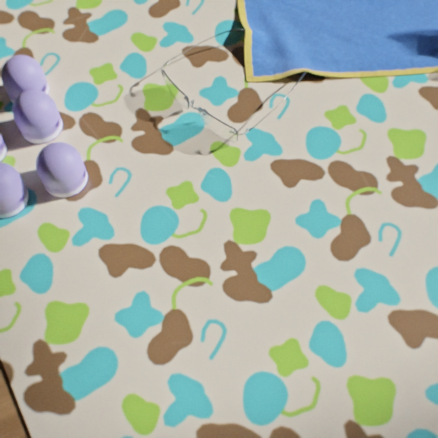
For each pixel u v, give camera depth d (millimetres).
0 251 591
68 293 566
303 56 711
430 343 532
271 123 664
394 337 536
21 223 607
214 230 597
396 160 634
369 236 589
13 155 651
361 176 625
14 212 606
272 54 716
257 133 658
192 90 692
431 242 584
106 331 546
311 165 634
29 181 633
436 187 616
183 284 568
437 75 694
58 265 582
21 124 632
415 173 625
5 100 692
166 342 539
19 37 745
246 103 680
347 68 702
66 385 522
